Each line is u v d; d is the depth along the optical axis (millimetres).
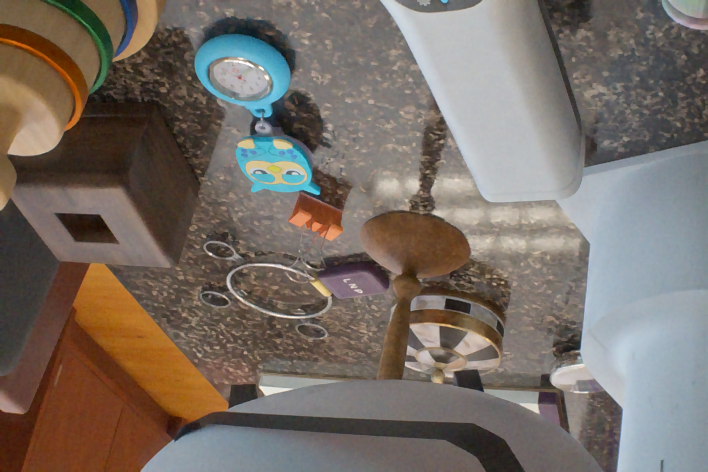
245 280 647
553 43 375
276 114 502
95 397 2630
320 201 557
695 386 421
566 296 594
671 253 437
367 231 568
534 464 131
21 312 645
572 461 138
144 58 483
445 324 598
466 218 546
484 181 417
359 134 503
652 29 407
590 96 449
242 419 135
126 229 514
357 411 137
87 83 411
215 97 499
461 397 144
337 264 610
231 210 582
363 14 433
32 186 498
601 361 489
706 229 435
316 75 472
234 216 586
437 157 507
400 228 555
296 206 552
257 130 498
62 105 398
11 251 633
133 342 2664
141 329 2586
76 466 2537
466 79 365
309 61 465
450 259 567
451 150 500
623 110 452
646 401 436
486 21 338
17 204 513
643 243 450
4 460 2355
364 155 517
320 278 613
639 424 433
